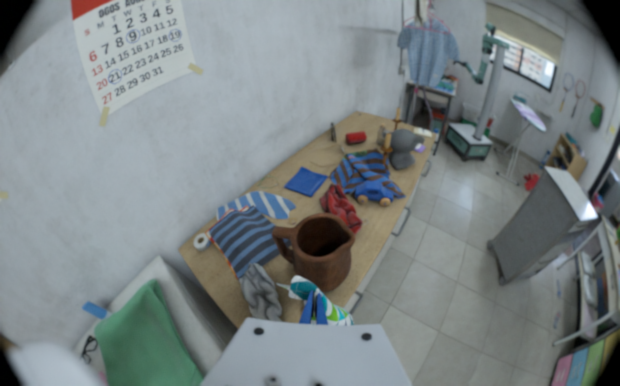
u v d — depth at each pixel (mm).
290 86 685
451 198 1670
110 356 242
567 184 510
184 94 410
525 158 2020
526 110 1326
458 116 2617
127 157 355
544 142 1599
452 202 1636
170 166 467
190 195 556
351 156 688
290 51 600
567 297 614
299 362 73
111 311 361
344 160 715
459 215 1523
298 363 72
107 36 175
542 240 650
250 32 452
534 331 638
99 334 256
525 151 1973
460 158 2092
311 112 850
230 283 478
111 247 377
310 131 905
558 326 517
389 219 569
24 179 116
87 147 256
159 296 392
